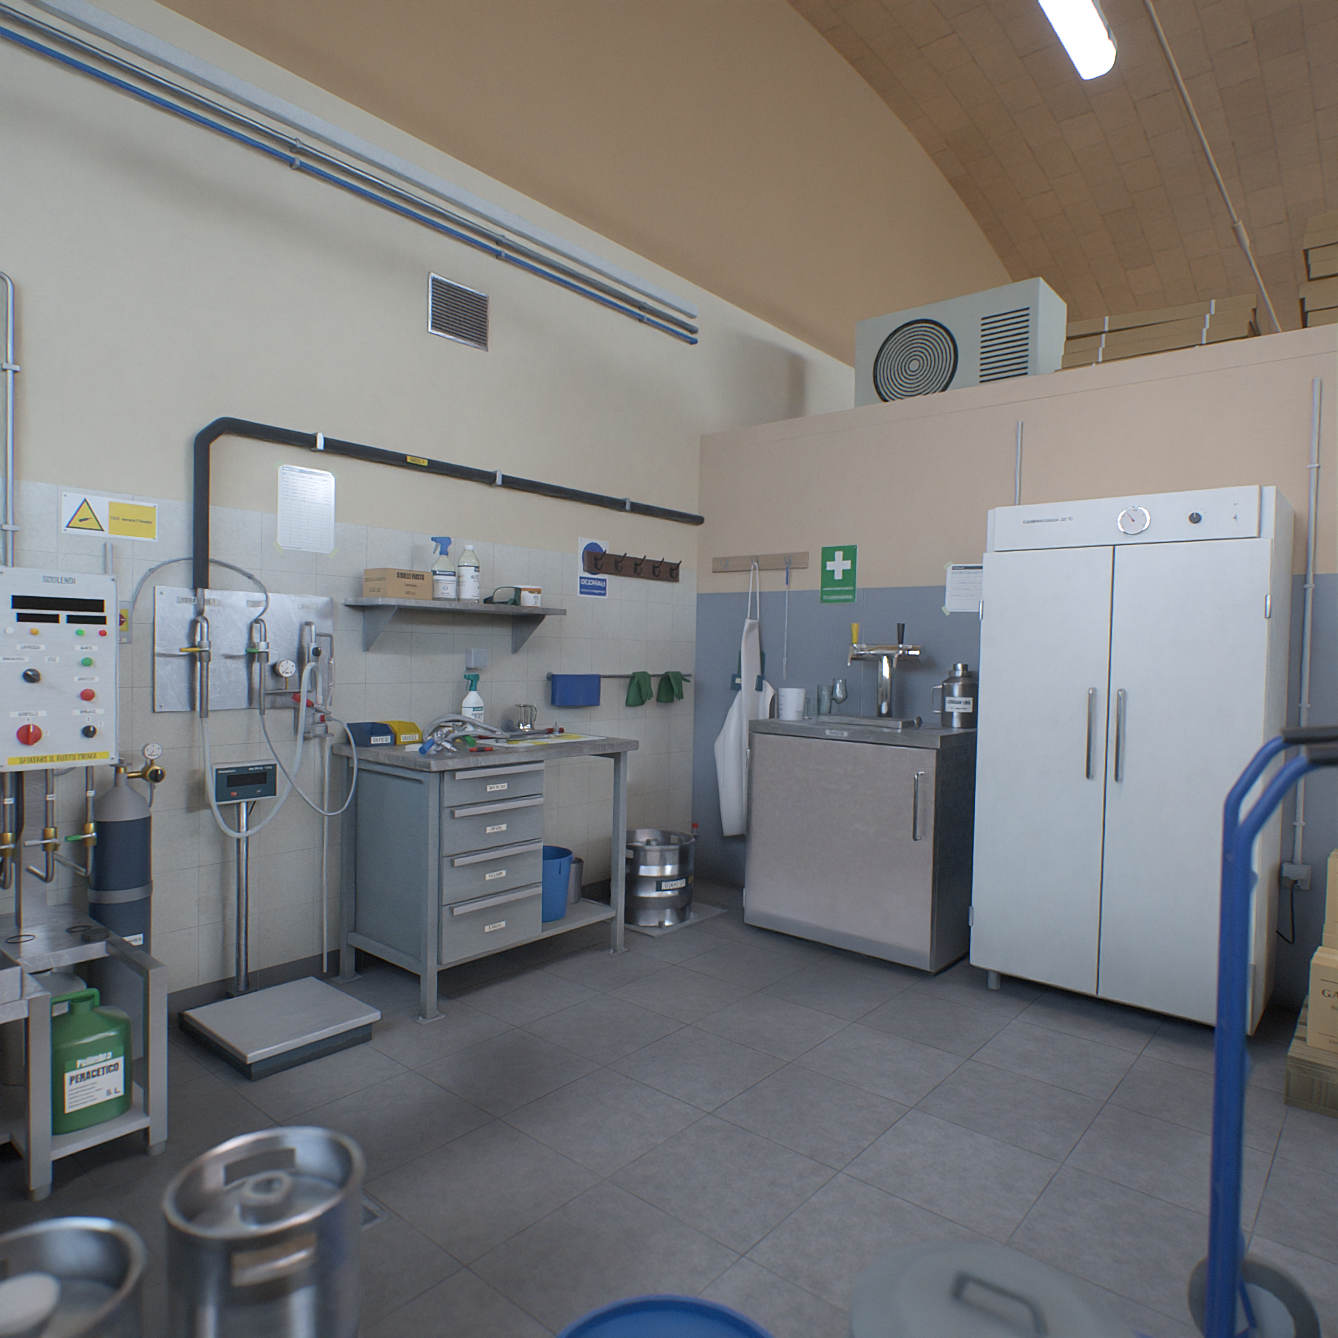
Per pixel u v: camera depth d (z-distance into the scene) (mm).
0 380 2465
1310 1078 2449
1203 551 2795
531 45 3864
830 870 3647
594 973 3399
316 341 3167
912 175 6717
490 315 3750
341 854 3268
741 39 5021
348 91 3223
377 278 3341
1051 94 6145
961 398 3907
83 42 2545
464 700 3614
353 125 3244
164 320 2782
